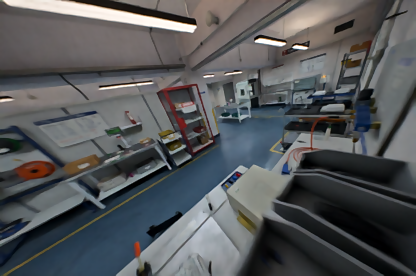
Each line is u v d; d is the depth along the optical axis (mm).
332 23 3920
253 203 521
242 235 545
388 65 606
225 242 526
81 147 2015
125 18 981
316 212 209
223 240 534
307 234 145
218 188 843
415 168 230
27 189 1735
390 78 500
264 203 510
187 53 2603
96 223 1700
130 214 1716
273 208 235
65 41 1598
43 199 1856
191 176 2234
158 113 2733
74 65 1690
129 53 2060
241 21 1480
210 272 448
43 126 1702
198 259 454
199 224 625
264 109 6162
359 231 173
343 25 3777
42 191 1833
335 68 4361
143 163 2570
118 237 1432
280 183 588
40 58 1500
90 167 1800
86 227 1673
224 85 8999
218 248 511
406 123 312
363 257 132
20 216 1744
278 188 564
